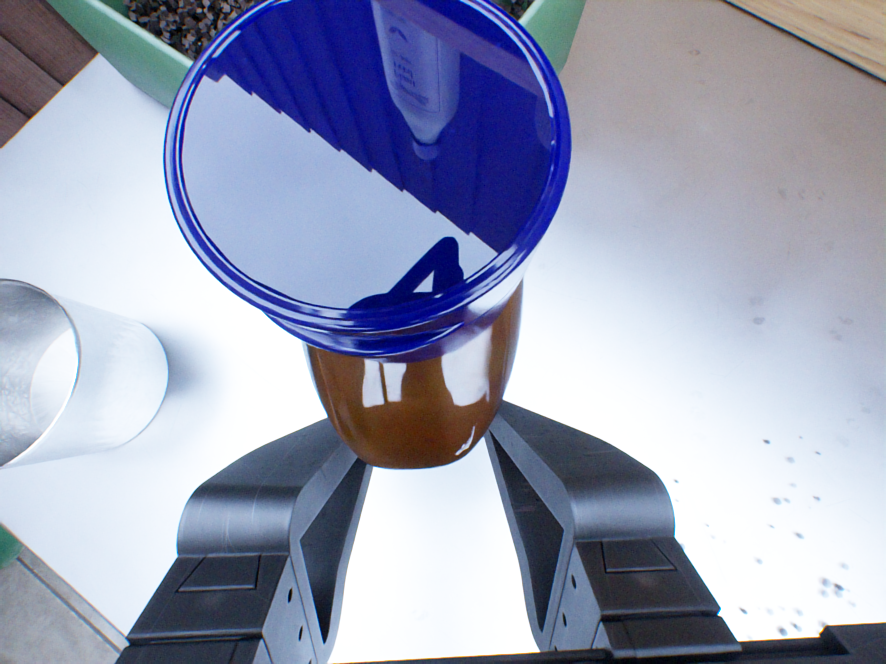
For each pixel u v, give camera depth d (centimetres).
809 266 21.1
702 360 20.2
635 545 6.7
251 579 6.1
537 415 11.0
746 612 17.8
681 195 22.0
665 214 21.8
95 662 89.8
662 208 21.9
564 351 20.3
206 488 6.8
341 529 10.0
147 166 22.7
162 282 21.3
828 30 22.9
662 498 6.9
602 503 6.8
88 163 22.7
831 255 21.3
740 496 18.9
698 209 21.9
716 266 21.2
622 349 20.3
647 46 24.0
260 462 7.9
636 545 6.7
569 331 20.5
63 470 19.4
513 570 18.3
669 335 20.5
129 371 17.6
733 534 18.6
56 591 92.9
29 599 92.5
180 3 21.3
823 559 18.3
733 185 22.1
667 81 23.5
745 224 21.7
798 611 17.8
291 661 6.6
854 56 23.1
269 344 20.5
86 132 23.2
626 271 21.2
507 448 10.7
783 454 19.2
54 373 20.2
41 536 18.8
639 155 22.5
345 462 9.4
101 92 23.7
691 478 19.1
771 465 19.1
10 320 18.1
